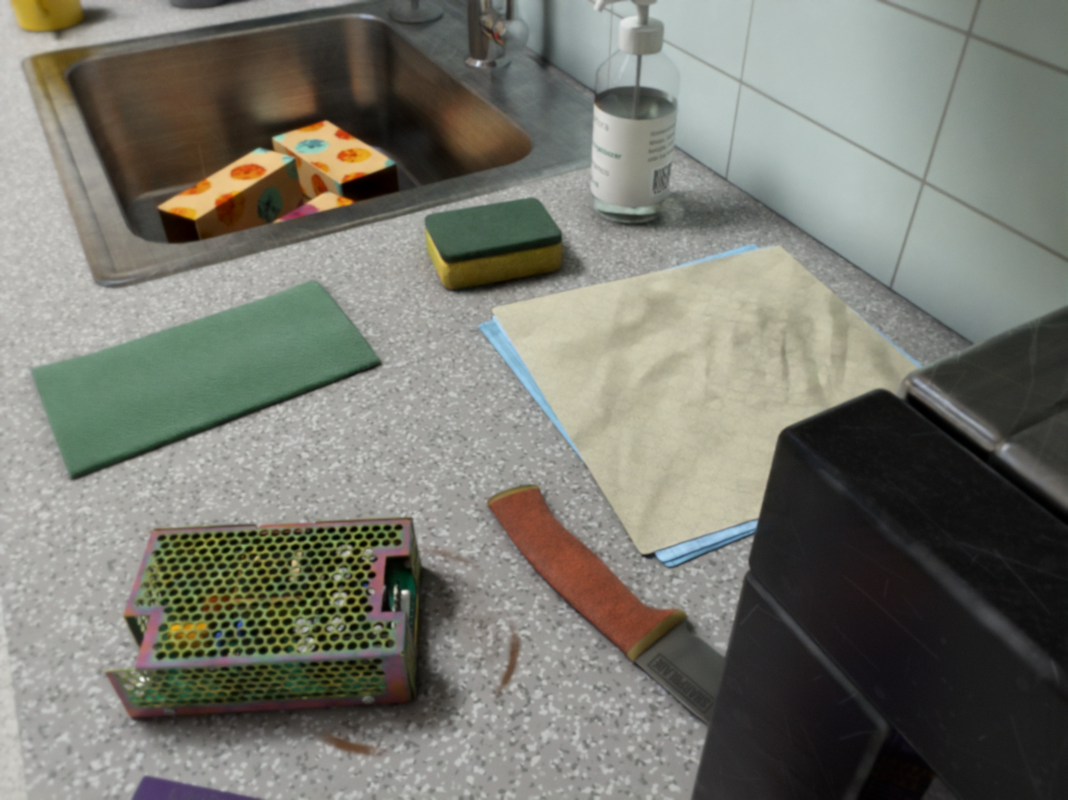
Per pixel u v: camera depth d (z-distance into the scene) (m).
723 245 0.734
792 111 0.717
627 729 0.414
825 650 0.183
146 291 0.679
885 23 0.614
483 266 0.676
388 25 1.121
